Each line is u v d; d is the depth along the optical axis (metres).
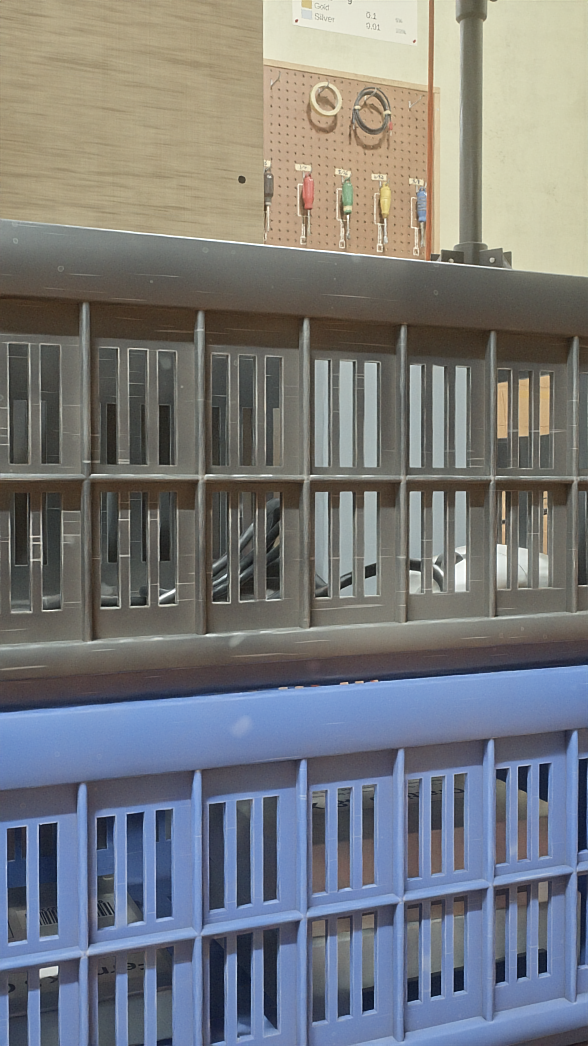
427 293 0.435
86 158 0.935
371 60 3.287
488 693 0.448
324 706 0.419
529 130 3.517
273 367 0.679
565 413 0.473
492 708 0.449
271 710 0.410
